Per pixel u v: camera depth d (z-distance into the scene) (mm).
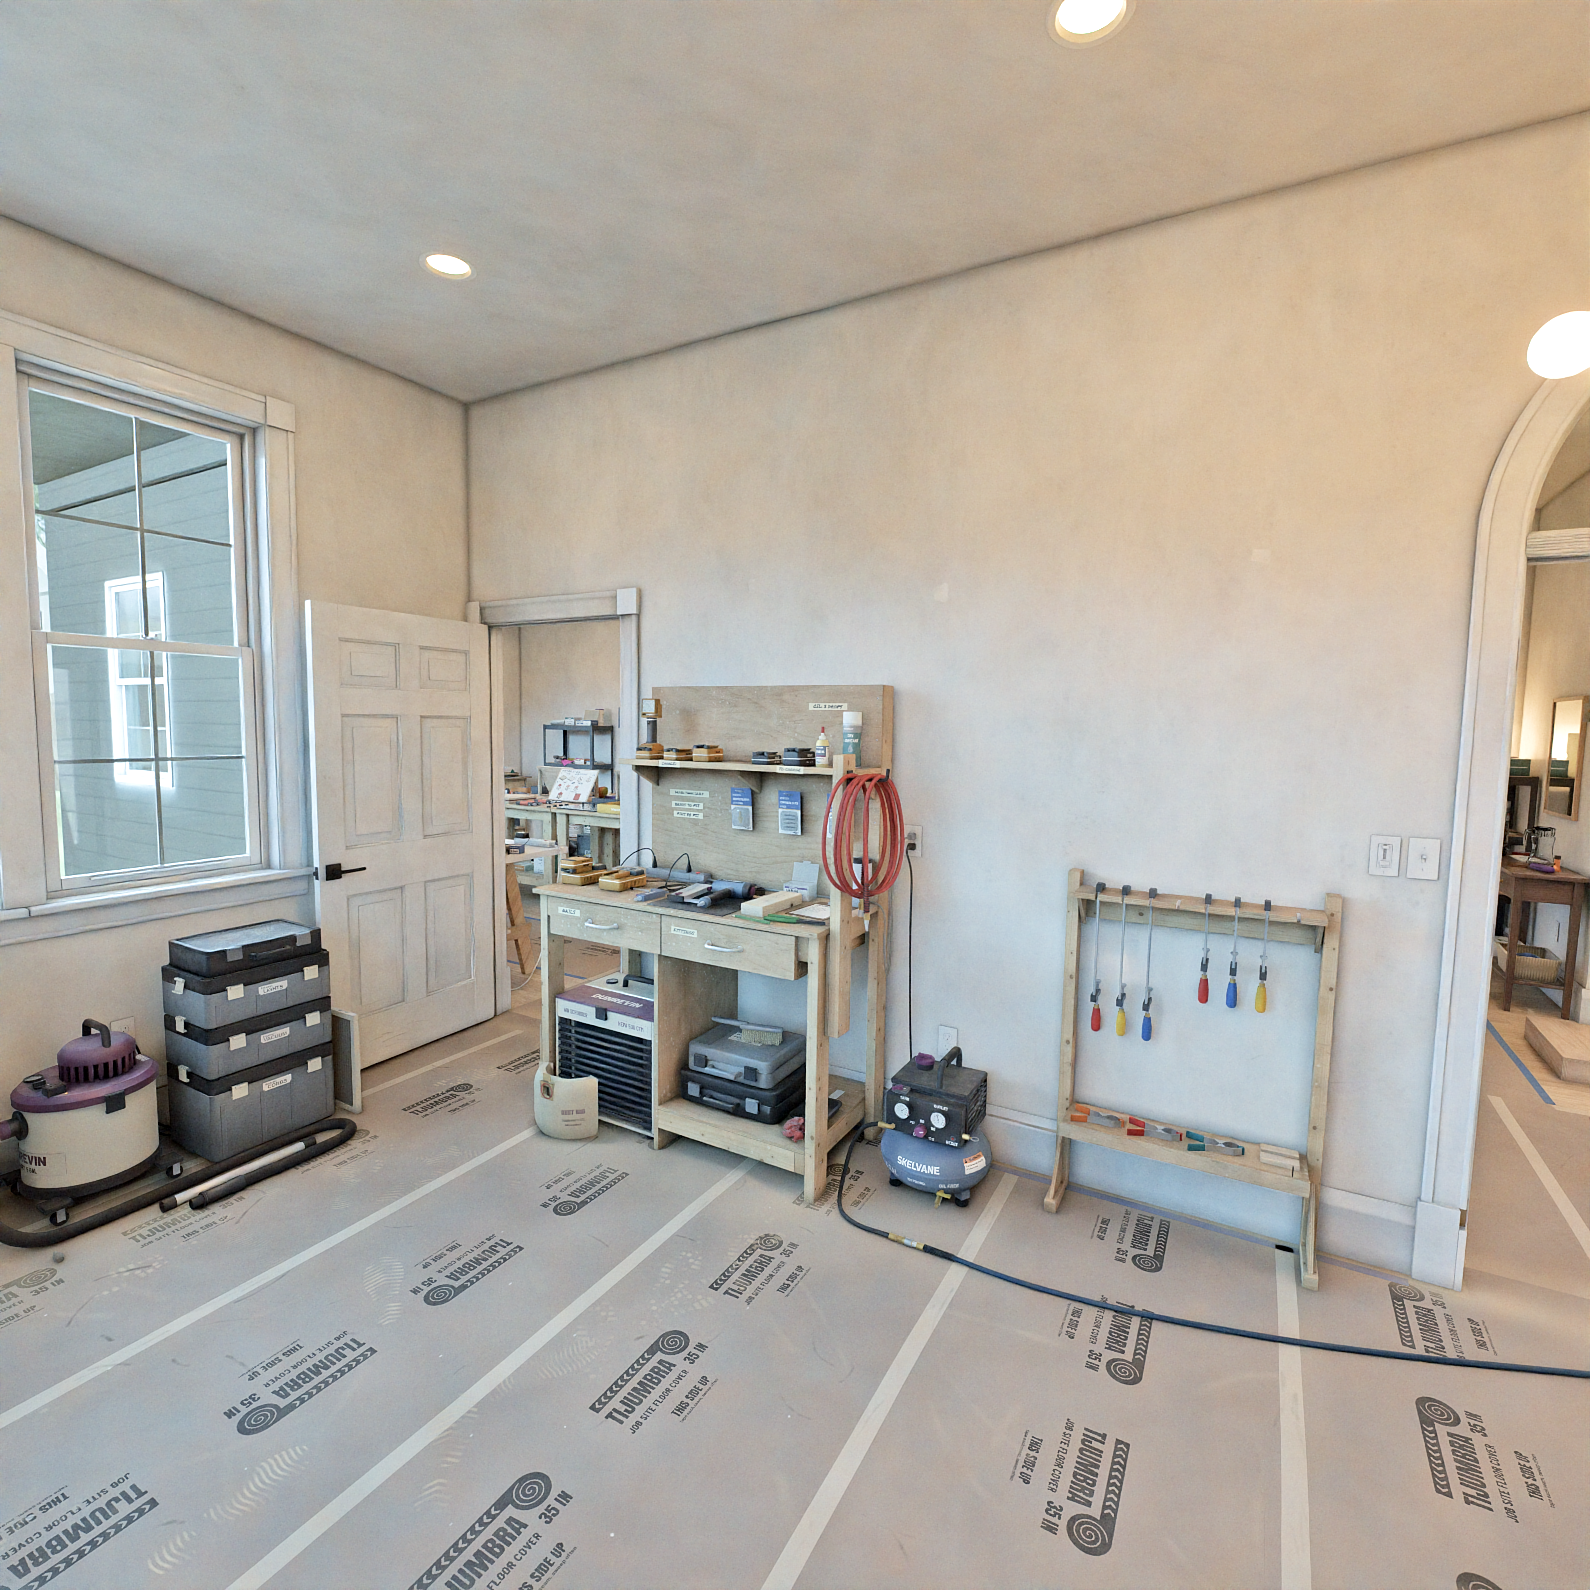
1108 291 2584
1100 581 2653
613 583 3669
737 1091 2894
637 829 3678
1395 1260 2360
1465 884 2224
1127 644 2626
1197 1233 2532
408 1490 1644
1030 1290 2266
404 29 1839
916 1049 3085
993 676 2847
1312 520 2356
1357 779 2344
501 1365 1971
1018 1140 2897
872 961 3020
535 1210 2600
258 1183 2719
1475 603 2170
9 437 2581
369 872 3578
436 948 3914
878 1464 1723
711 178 2341
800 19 1801
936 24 1808
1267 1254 2433
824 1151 2707
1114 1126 2590
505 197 2439
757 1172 2844
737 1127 2817
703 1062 2960
